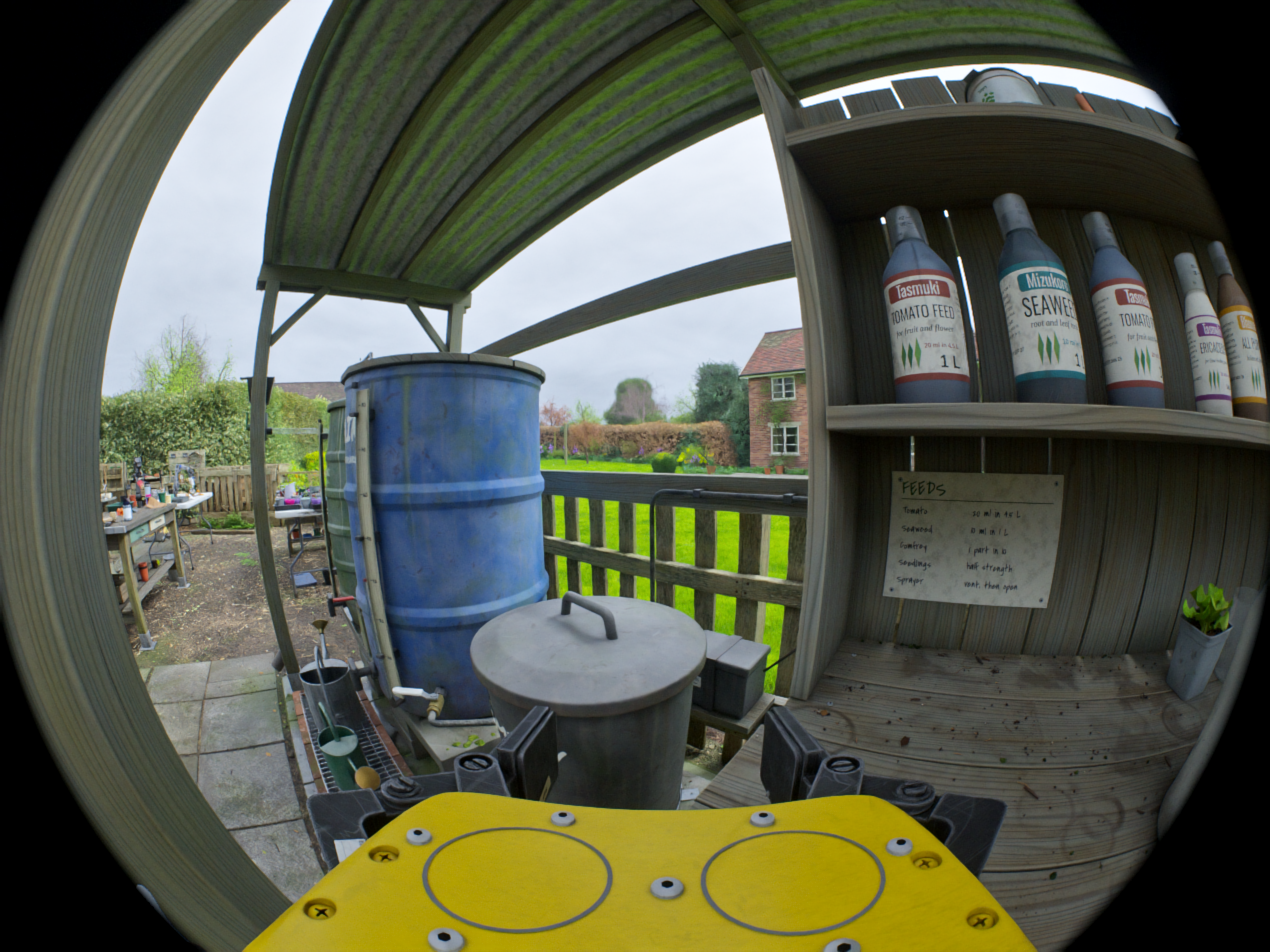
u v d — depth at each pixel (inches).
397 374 30.55
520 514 38.24
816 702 14.00
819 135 11.54
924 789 2.19
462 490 32.89
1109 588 9.08
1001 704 9.82
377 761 39.29
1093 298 7.64
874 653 17.12
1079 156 4.79
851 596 19.72
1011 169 8.57
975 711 10.18
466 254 68.72
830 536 14.22
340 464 48.17
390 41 18.21
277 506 91.36
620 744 18.47
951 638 15.64
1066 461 11.45
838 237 18.70
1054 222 9.54
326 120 25.48
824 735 11.75
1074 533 11.06
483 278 76.03
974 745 8.40
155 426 168.57
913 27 14.78
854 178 13.83
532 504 40.50
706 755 48.74
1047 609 11.86
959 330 11.48
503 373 35.57
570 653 20.97
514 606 36.59
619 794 18.86
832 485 14.12
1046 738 6.60
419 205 49.74
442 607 32.45
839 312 16.33
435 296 75.00
